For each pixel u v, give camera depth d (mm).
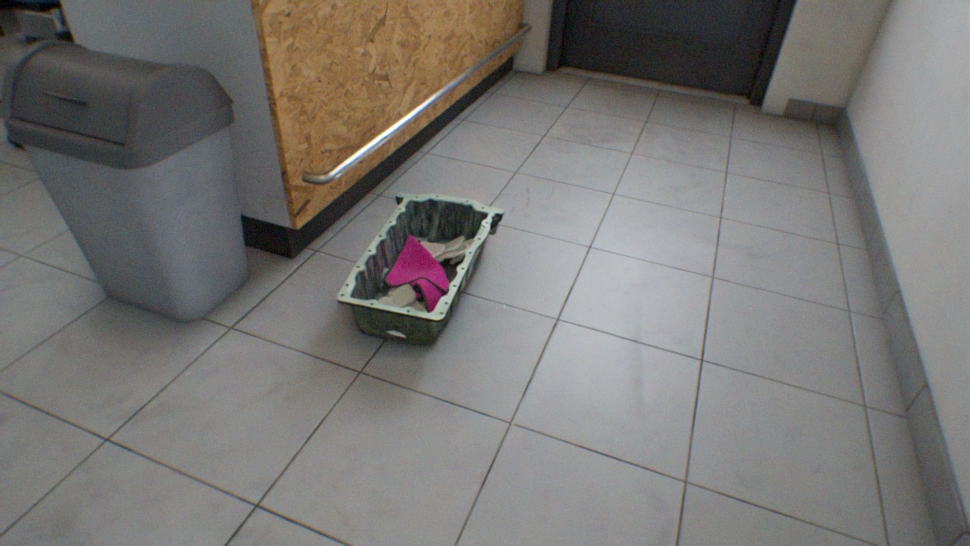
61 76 976
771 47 2209
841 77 2127
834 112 2190
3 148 1773
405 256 1343
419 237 1462
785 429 1043
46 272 1304
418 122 1758
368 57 1411
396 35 1507
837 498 935
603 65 2543
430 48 1706
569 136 2020
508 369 1131
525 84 2420
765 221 1621
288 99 1176
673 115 2220
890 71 1754
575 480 942
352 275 1165
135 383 1061
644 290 1348
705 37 2350
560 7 2409
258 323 1203
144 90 918
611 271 1402
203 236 1137
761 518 902
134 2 1135
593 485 936
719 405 1081
